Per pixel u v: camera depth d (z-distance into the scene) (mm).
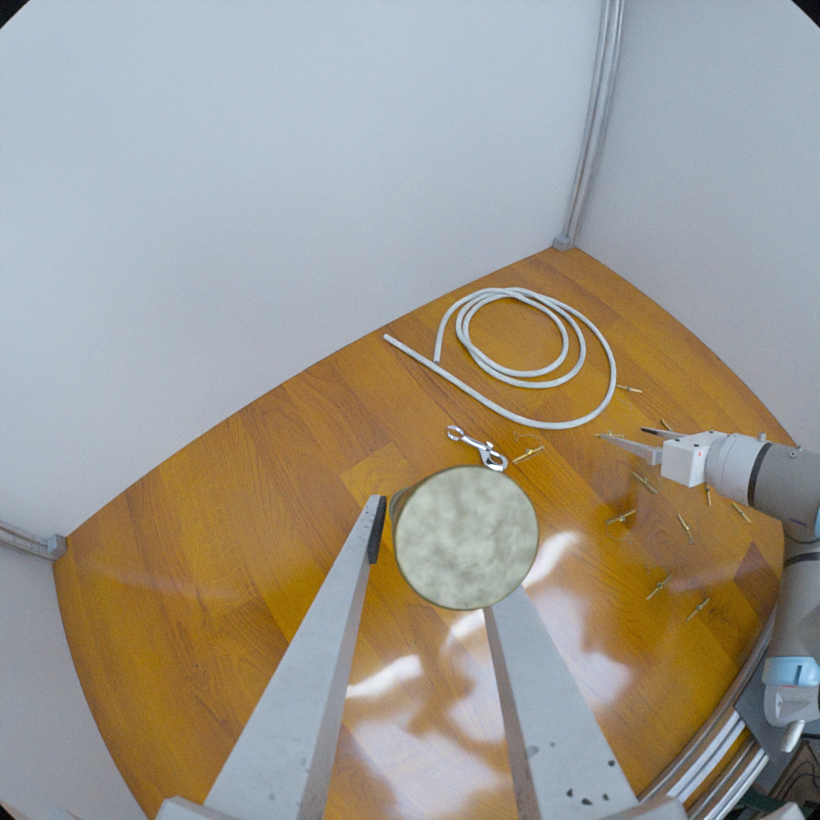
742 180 276
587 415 437
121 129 147
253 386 468
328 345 507
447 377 481
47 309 199
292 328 441
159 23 92
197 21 110
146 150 177
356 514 394
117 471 387
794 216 229
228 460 438
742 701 178
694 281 466
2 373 186
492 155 402
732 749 164
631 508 373
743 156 248
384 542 376
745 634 253
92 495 373
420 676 296
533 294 560
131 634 304
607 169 480
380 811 204
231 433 460
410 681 293
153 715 246
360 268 437
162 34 102
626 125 384
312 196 319
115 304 256
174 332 329
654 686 252
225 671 293
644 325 536
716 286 429
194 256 285
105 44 77
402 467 423
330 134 273
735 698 195
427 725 265
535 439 432
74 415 288
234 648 309
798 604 129
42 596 281
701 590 302
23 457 252
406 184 374
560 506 384
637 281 583
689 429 422
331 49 194
